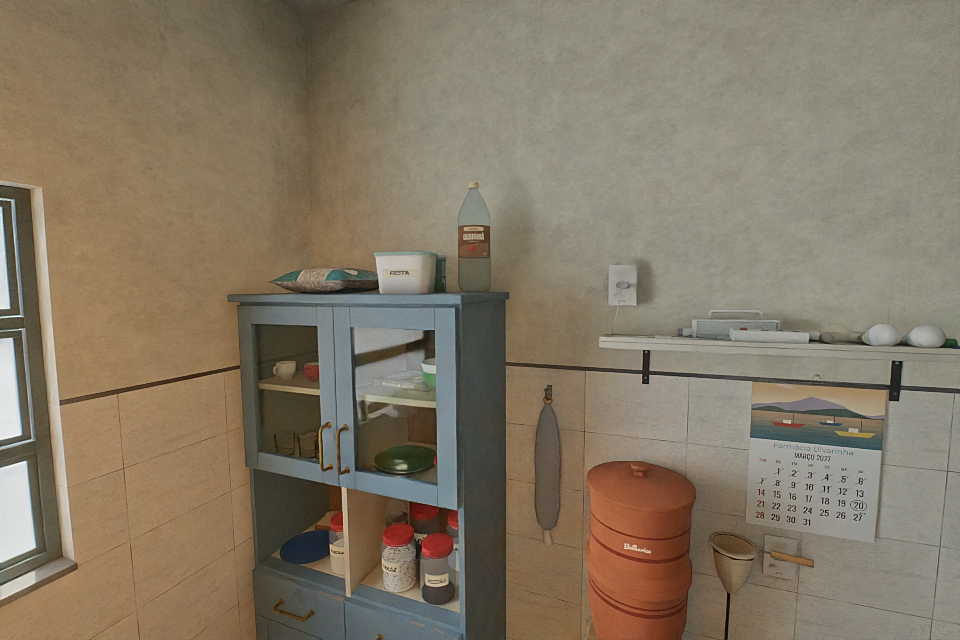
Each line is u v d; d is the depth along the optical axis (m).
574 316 1.340
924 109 0.997
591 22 1.257
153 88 1.134
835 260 1.084
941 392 1.022
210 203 1.297
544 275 1.365
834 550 1.130
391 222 1.557
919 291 1.026
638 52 1.217
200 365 1.279
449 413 1.091
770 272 1.139
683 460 1.254
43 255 0.941
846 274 1.078
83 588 1.008
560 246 1.340
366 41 1.540
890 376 1.060
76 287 0.989
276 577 1.372
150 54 1.124
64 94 0.956
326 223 1.665
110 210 1.050
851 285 1.076
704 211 1.186
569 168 1.312
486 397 1.262
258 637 1.424
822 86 1.067
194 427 1.265
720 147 1.160
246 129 1.408
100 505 1.041
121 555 1.085
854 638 1.126
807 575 1.157
